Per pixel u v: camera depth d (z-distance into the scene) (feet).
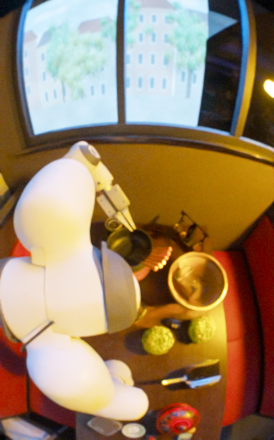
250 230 3.406
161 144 2.087
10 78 1.025
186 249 2.958
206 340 1.684
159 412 1.070
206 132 1.988
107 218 3.335
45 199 0.441
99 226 3.550
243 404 1.203
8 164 2.223
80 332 0.457
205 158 2.187
